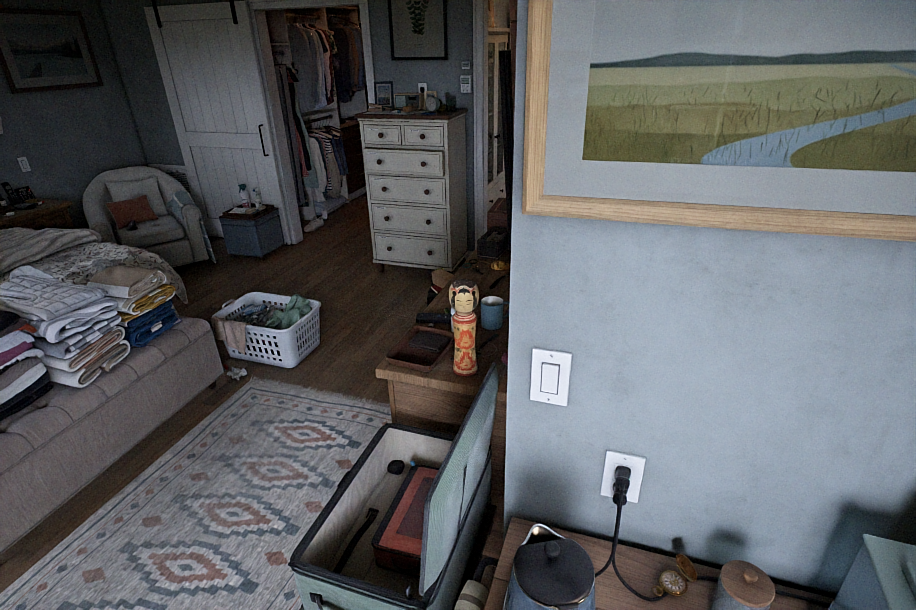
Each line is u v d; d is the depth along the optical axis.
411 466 1.629
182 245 4.456
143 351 2.527
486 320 1.809
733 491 0.927
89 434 2.245
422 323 1.878
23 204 4.029
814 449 0.841
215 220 5.303
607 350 0.884
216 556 2.019
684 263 0.777
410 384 1.633
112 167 4.998
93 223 4.041
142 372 2.471
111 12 4.684
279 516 2.183
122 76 4.957
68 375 2.242
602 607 0.928
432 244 4.155
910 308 0.705
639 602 0.934
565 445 1.006
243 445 2.577
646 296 0.819
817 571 0.945
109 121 4.912
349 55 5.793
